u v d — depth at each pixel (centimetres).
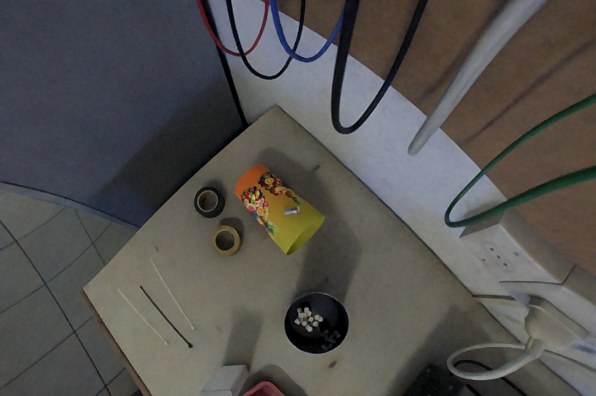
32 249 130.8
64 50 29.3
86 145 40.0
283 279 44.0
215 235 44.0
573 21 10.9
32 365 114.9
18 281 125.8
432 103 21.3
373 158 40.3
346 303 42.9
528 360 22.2
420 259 44.9
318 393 38.2
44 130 33.5
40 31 27.4
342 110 37.4
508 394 37.8
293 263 44.8
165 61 41.9
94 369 113.4
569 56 11.6
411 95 22.7
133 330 40.4
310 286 43.7
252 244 45.6
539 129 11.8
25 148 33.5
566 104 12.7
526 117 14.7
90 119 37.5
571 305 21.4
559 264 20.9
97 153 43.1
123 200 58.3
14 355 116.2
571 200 16.0
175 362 39.1
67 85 31.8
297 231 38.4
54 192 40.8
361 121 21.0
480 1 12.4
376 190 47.2
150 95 44.8
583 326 22.4
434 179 31.8
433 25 15.5
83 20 28.7
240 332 41.3
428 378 35.4
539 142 15.0
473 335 40.5
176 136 59.5
